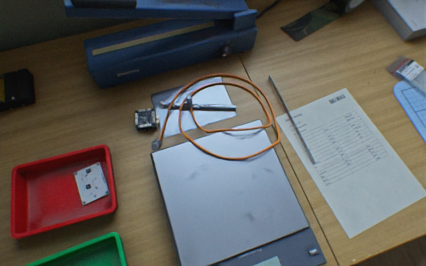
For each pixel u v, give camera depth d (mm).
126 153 444
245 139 410
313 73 518
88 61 445
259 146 406
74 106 479
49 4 491
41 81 500
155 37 466
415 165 444
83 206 405
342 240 394
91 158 436
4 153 441
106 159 409
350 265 381
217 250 345
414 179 434
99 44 460
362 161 445
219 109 481
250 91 494
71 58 523
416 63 517
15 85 470
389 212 412
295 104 489
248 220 361
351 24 573
